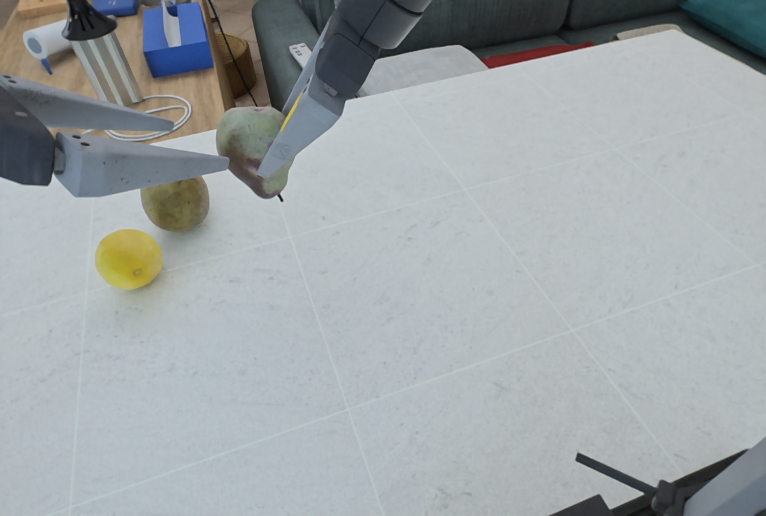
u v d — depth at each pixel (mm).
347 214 553
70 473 367
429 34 1468
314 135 345
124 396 409
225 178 607
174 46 873
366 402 397
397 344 433
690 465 354
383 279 485
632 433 371
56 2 1139
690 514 118
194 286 489
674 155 603
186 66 903
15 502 354
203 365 426
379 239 524
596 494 320
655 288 465
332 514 341
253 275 496
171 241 534
